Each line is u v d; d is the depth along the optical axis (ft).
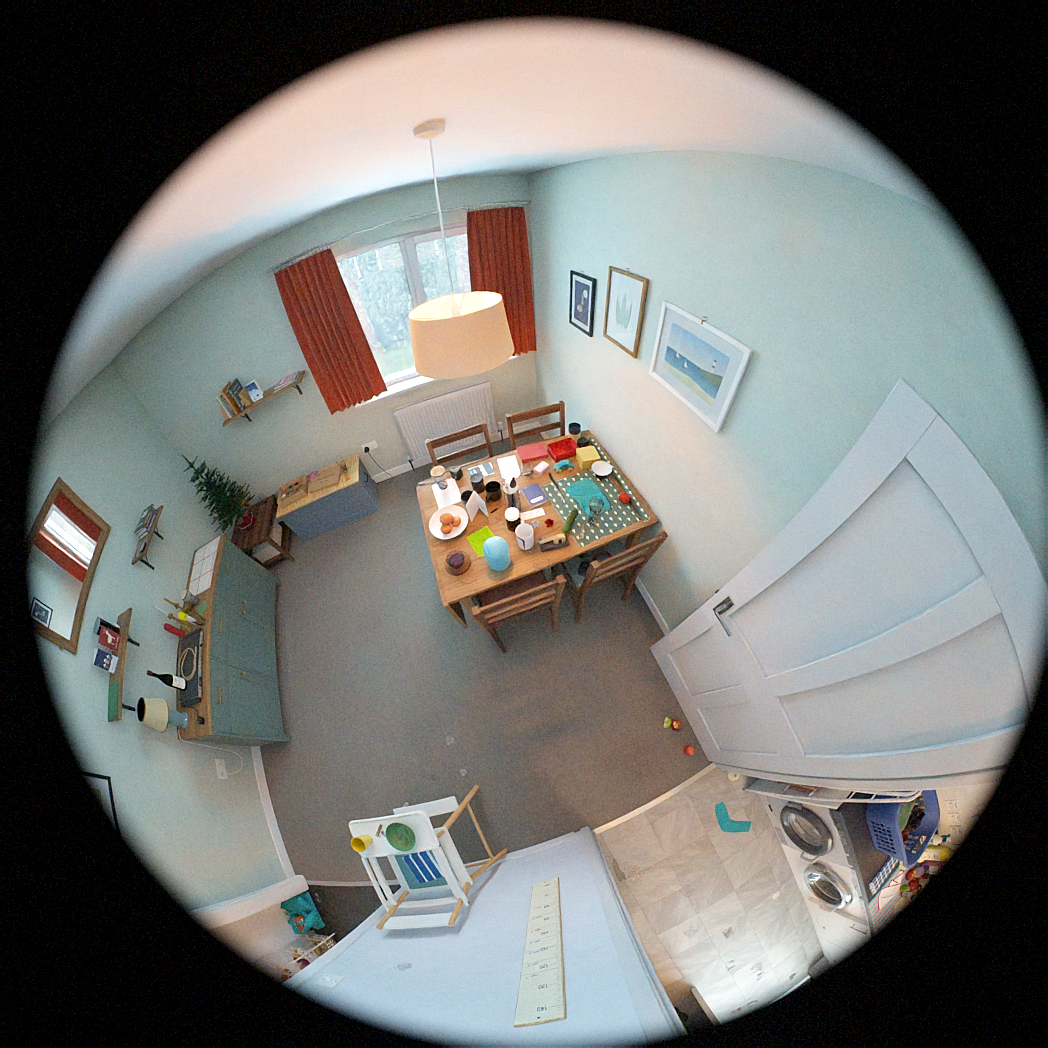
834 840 2.162
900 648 1.339
